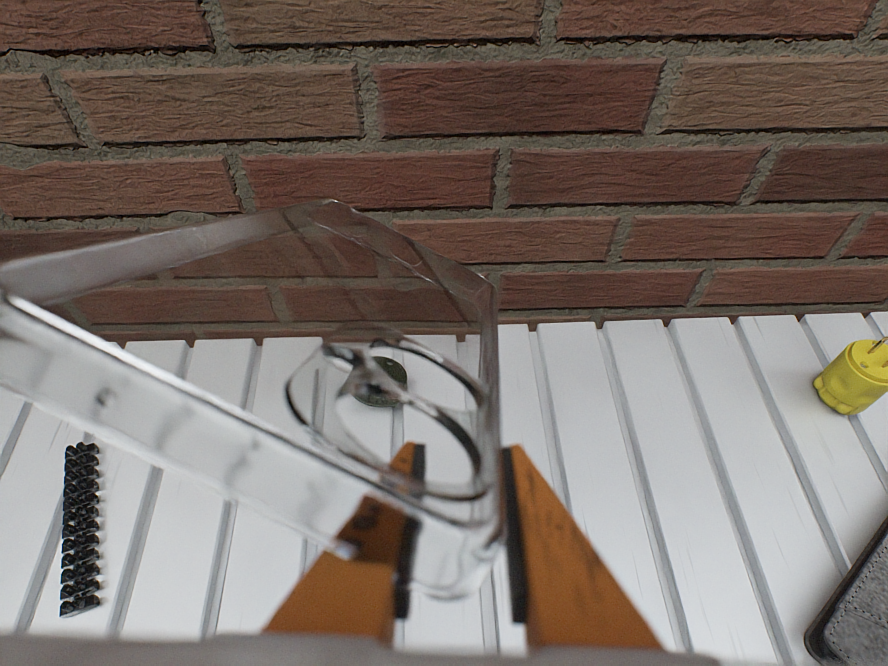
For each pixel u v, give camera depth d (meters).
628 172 0.494
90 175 0.484
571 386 0.457
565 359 0.473
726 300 0.637
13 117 0.440
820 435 0.430
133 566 0.390
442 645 0.349
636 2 0.382
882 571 0.347
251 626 0.356
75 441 0.432
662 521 0.393
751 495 0.403
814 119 0.456
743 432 0.432
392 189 0.503
